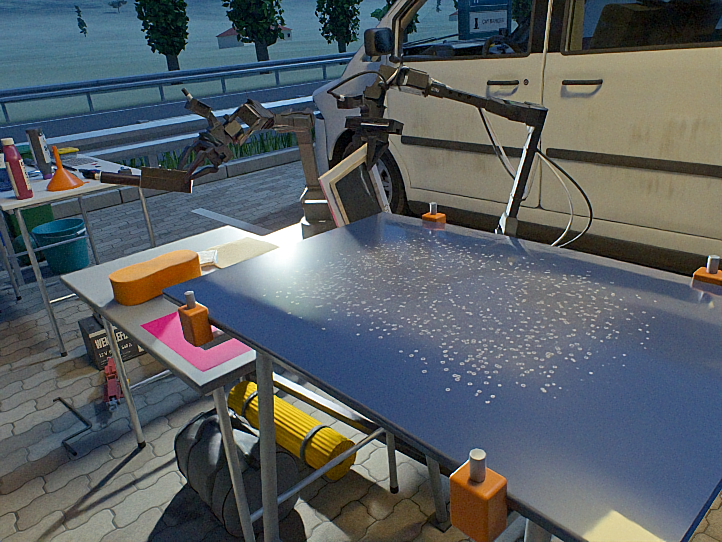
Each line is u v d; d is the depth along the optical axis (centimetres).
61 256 340.5
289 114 161.1
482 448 52.0
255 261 103.5
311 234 179.1
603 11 248.6
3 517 161.0
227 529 142.8
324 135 379.4
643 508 44.7
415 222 116.2
